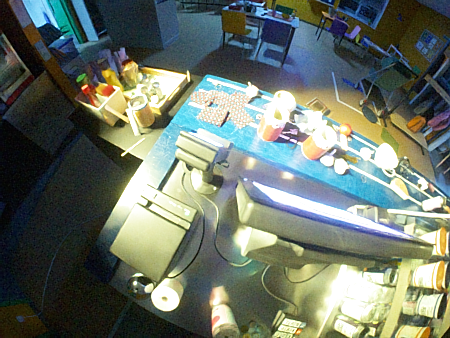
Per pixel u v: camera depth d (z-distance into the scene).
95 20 3.255
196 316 0.318
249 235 0.438
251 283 0.365
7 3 0.372
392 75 1.263
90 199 1.361
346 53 2.971
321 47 2.941
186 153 0.294
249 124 0.609
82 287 0.926
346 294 0.292
